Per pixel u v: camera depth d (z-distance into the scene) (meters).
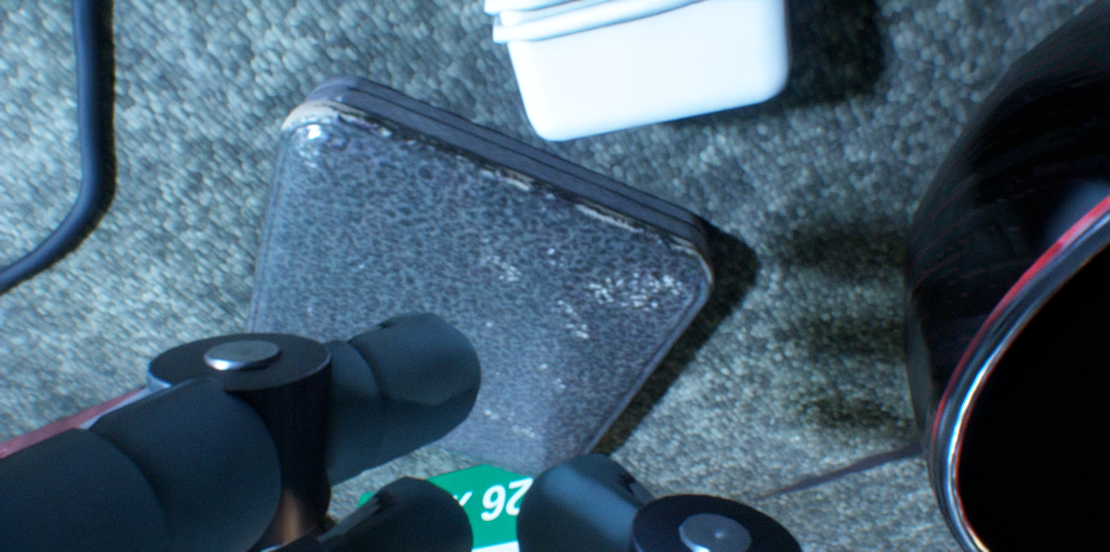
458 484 0.214
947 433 0.087
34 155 0.157
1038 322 0.134
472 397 0.068
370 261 0.141
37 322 0.194
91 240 0.172
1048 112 0.079
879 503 0.210
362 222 0.135
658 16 0.092
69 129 0.152
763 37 0.092
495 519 0.196
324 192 0.132
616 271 0.137
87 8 0.130
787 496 0.212
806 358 0.174
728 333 0.172
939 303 0.089
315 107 0.125
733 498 0.215
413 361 0.063
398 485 0.075
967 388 0.081
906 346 0.106
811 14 0.122
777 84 0.096
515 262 0.138
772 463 0.202
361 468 0.059
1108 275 0.130
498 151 0.136
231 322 0.186
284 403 0.050
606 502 0.071
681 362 0.180
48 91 0.146
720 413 0.191
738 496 0.214
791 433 0.193
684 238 0.140
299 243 0.141
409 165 0.127
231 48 0.136
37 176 0.161
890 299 0.160
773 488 0.210
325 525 0.250
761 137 0.137
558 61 0.097
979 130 0.094
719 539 0.064
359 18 0.130
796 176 0.142
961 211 0.090
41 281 0.183
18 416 0.224
